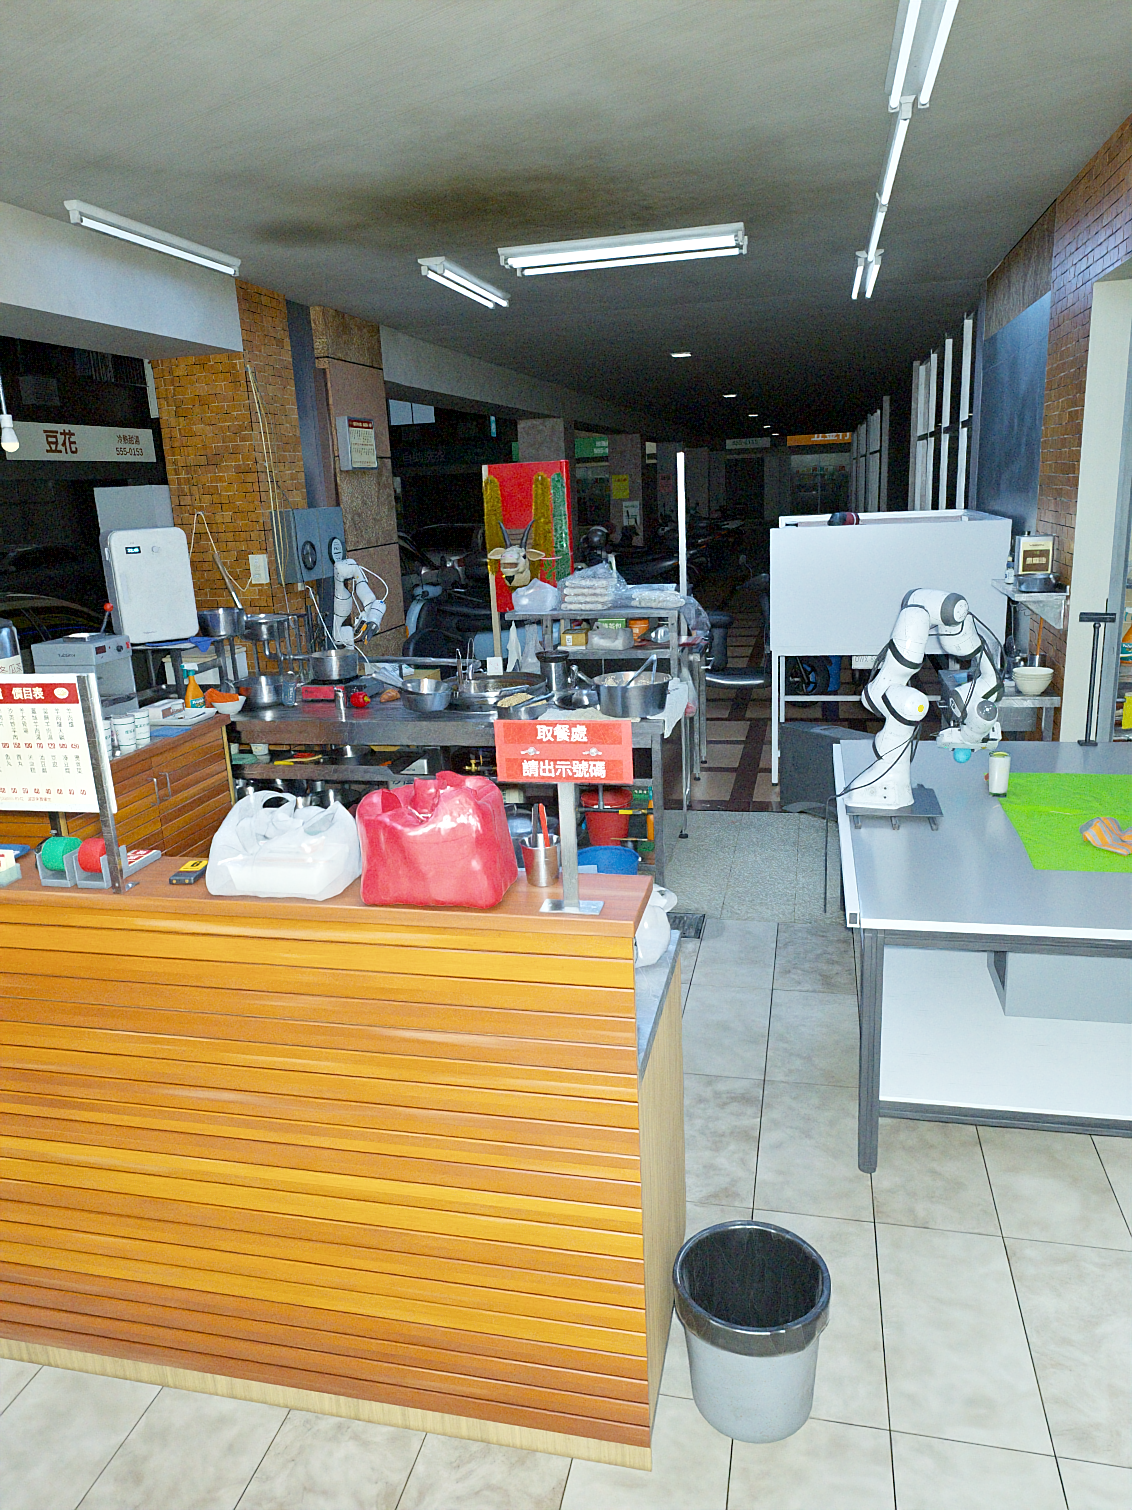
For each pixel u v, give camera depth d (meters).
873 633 5.882
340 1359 2.073
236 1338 2.130
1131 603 5.069
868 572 5.803
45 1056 2.045
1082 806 3.335
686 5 2.675
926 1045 2.941
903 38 2.781
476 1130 1.855
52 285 4.344
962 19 2.843
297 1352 2.095
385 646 7.676
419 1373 2.035
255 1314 2.095
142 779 4.267
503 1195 1.879
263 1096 1.946
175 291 5.172
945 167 4.256
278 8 2.578
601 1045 1.754
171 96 3.103
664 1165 2.099
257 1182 2.004
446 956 1.776
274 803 5.203
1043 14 2.837
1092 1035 2.949
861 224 5.178
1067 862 2.880
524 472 6.042
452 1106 1.854
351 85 3.088
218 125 3.362
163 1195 2.069
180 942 1.898
